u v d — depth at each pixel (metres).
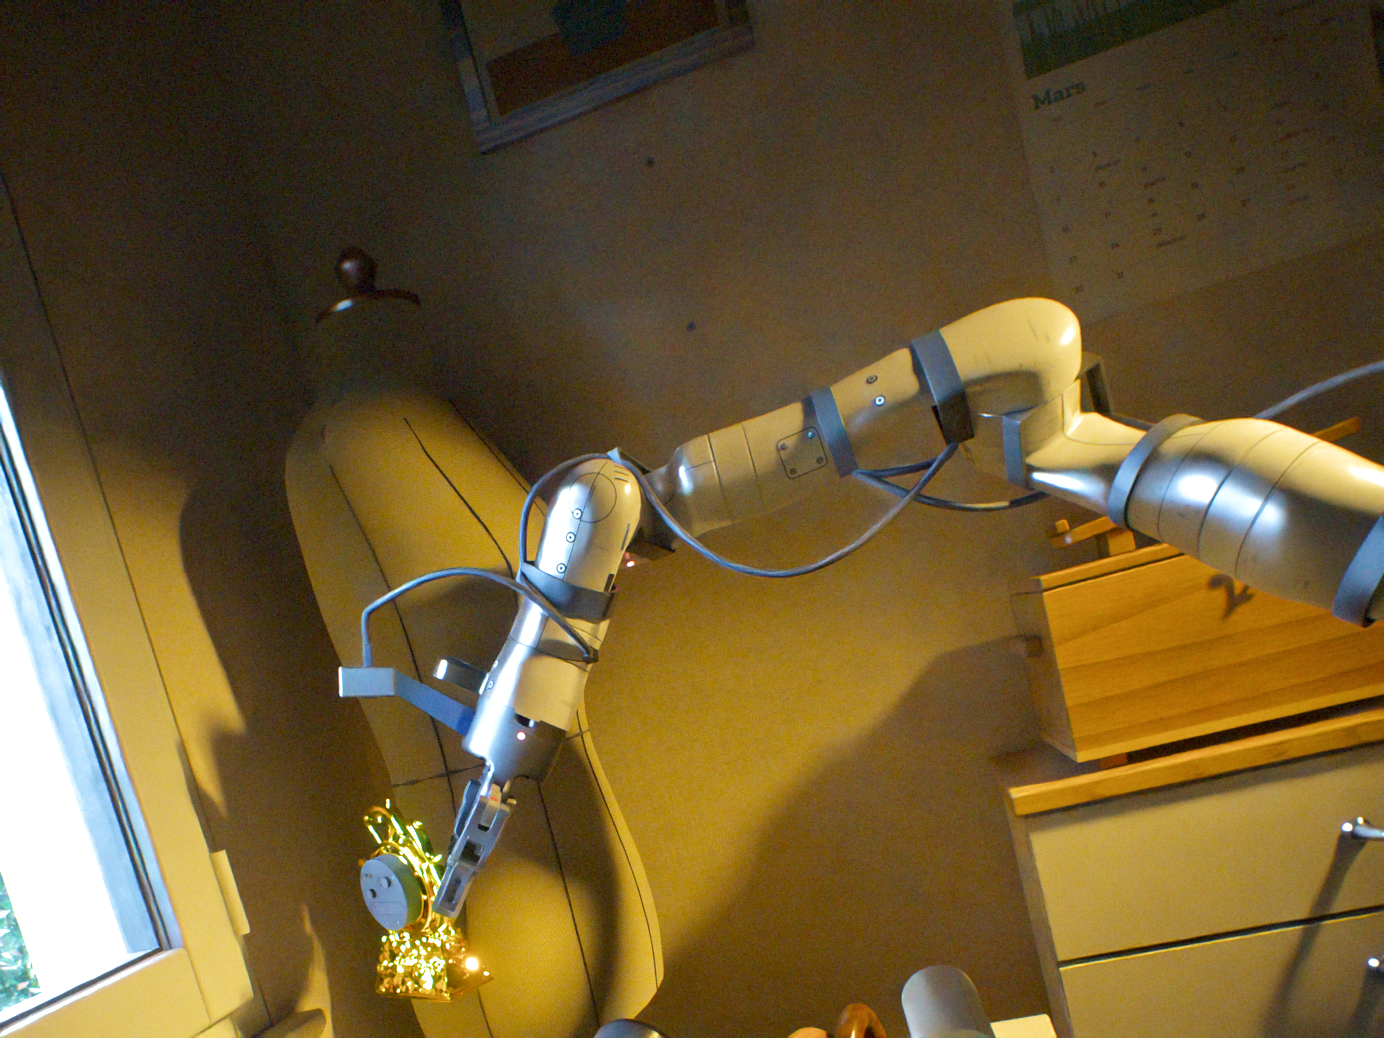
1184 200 1.119
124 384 1.018
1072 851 1.006
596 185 1.248
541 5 1.220
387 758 1.098
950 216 1.175
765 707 1.312
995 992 1.313
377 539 0.991
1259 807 0.964
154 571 1.000
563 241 1.267
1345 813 0.950
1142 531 0.797
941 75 1.153
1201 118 1.103
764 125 1.199
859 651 1.277
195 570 1.059
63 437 0.896
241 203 1.306
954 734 1.270
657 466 1.290
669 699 1.336
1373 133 1.074
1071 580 0.979
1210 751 0.966
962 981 0.851
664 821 1.365
